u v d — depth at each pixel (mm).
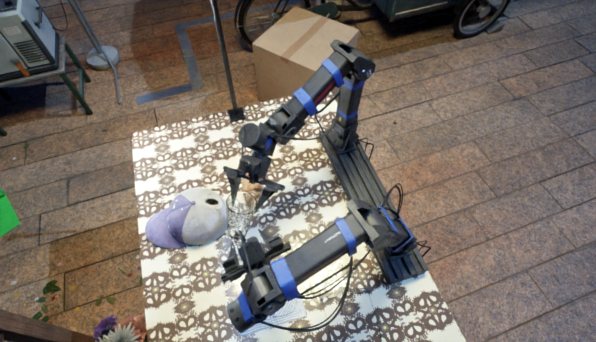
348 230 629
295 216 1125
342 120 1073
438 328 936
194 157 1260
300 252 637
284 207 1144
